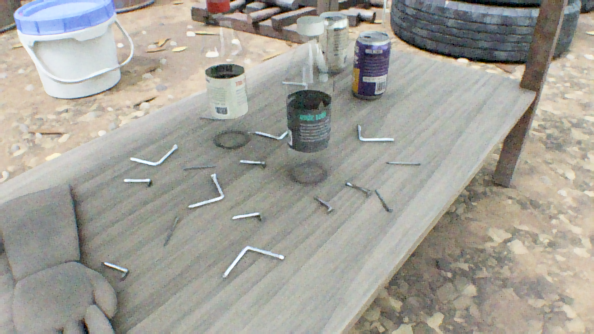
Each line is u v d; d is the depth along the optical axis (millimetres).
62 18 1279
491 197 1007
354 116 816
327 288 493
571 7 1586
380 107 843
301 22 532
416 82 931
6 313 467
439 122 792
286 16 1833
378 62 819
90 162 704
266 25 1879
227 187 646
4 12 2051
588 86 1486
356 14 1976
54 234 540
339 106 849
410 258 859
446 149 720
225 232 569
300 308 472
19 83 1568
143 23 2096
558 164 1109
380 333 726
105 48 1431
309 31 532
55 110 1386
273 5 1997
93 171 684
